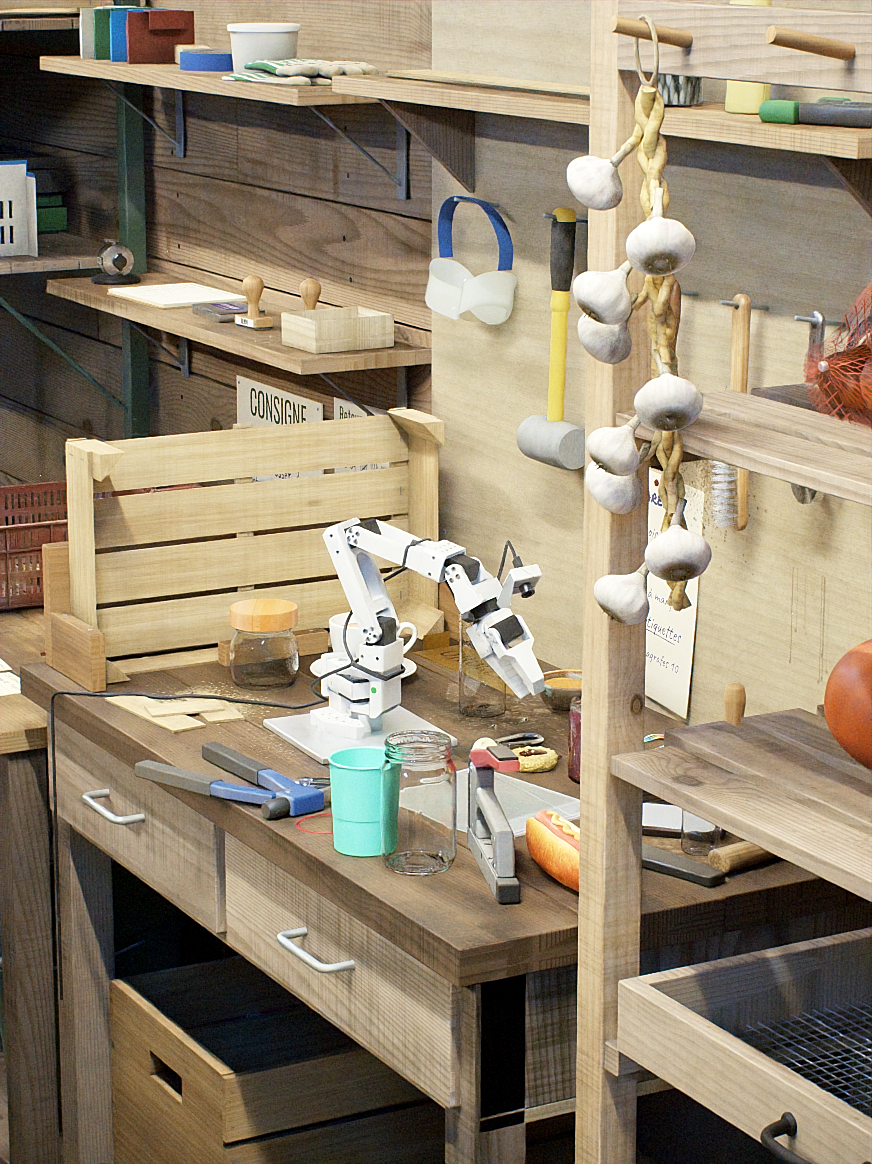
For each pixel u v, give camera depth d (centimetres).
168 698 347.7
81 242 485.5
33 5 452.6
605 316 232.5
